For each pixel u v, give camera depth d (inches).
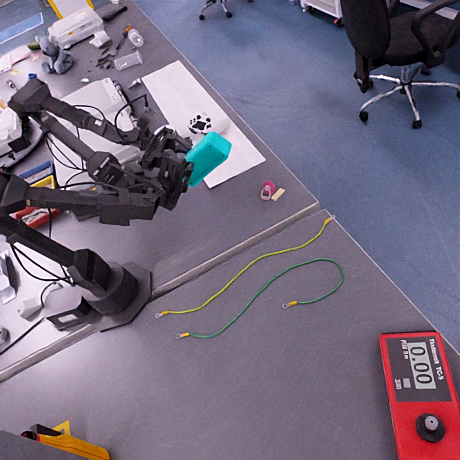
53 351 41.88
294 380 31.63
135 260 45.33
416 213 78.37
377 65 89.46
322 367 31.64
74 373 38.06
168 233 46.57
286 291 37.00
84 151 47.96
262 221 43.45
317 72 121.21
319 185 90.85
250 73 132.78
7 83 93.87
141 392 34.80
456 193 78.61
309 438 28.71
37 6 281.98
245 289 38.47
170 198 37.93
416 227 76.34
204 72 142.93
